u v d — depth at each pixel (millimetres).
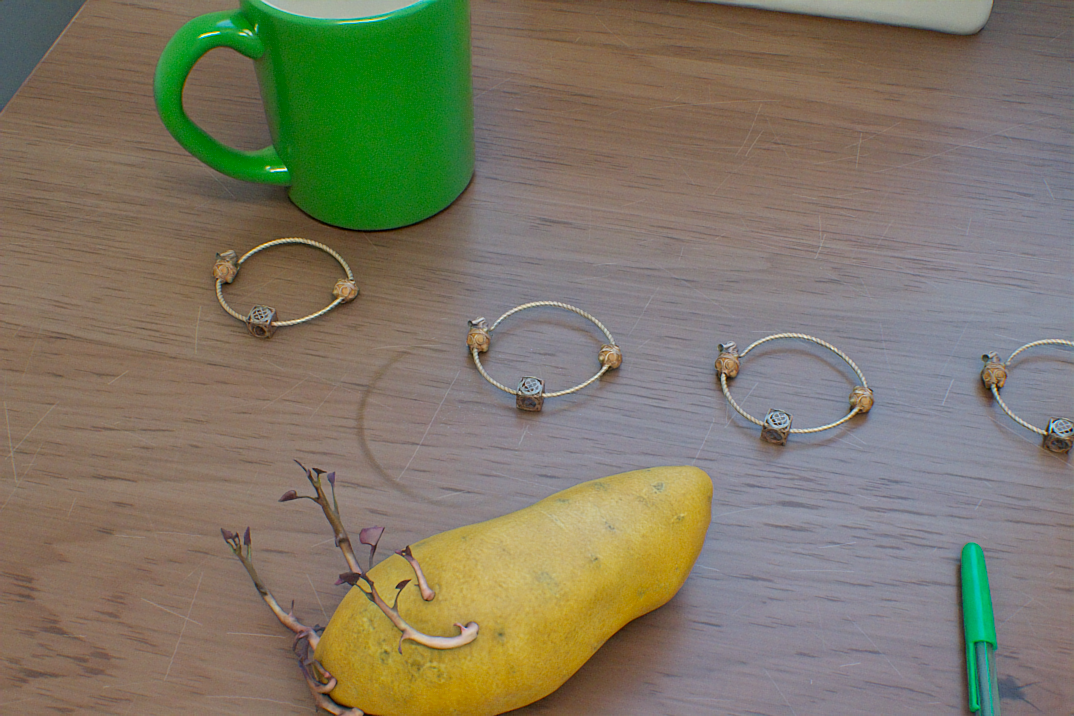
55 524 425
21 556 417
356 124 465
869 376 461
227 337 475
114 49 584
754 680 388
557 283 491
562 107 556
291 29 439
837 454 440
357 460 440
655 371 463
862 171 529
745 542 418
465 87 486
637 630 399
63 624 402
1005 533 419
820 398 455
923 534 419
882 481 433
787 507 426
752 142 540
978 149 536
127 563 415
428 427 449
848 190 522
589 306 483
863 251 500
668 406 453
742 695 385
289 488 433
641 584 372
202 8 603
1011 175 526
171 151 540
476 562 354
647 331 475
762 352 468
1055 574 410
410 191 494
